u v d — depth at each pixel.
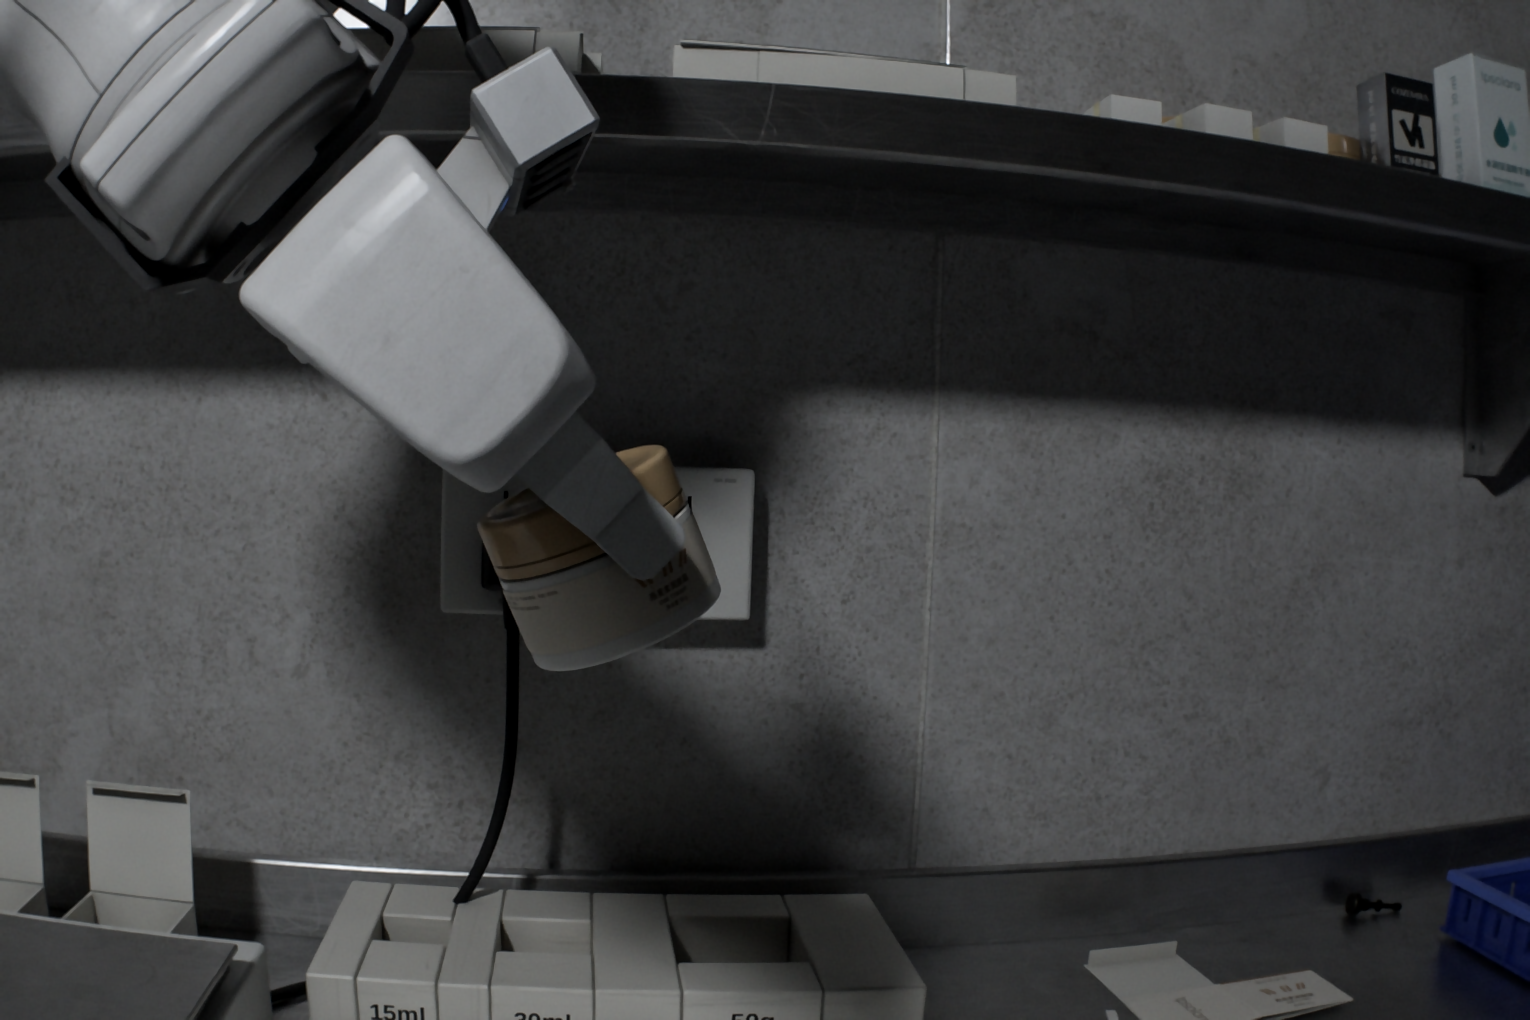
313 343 0.252
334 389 0.730
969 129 0.567
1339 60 0.804
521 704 0.755
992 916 0.777
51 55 0.284
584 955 0.614
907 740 0.788
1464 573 0.839
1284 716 0.824
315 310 0.252
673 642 0.766
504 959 0.599
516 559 0.342
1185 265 0.795
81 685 0.717
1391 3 0.808
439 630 0.747
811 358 0.767
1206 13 0.788
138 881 0.622
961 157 0.568
